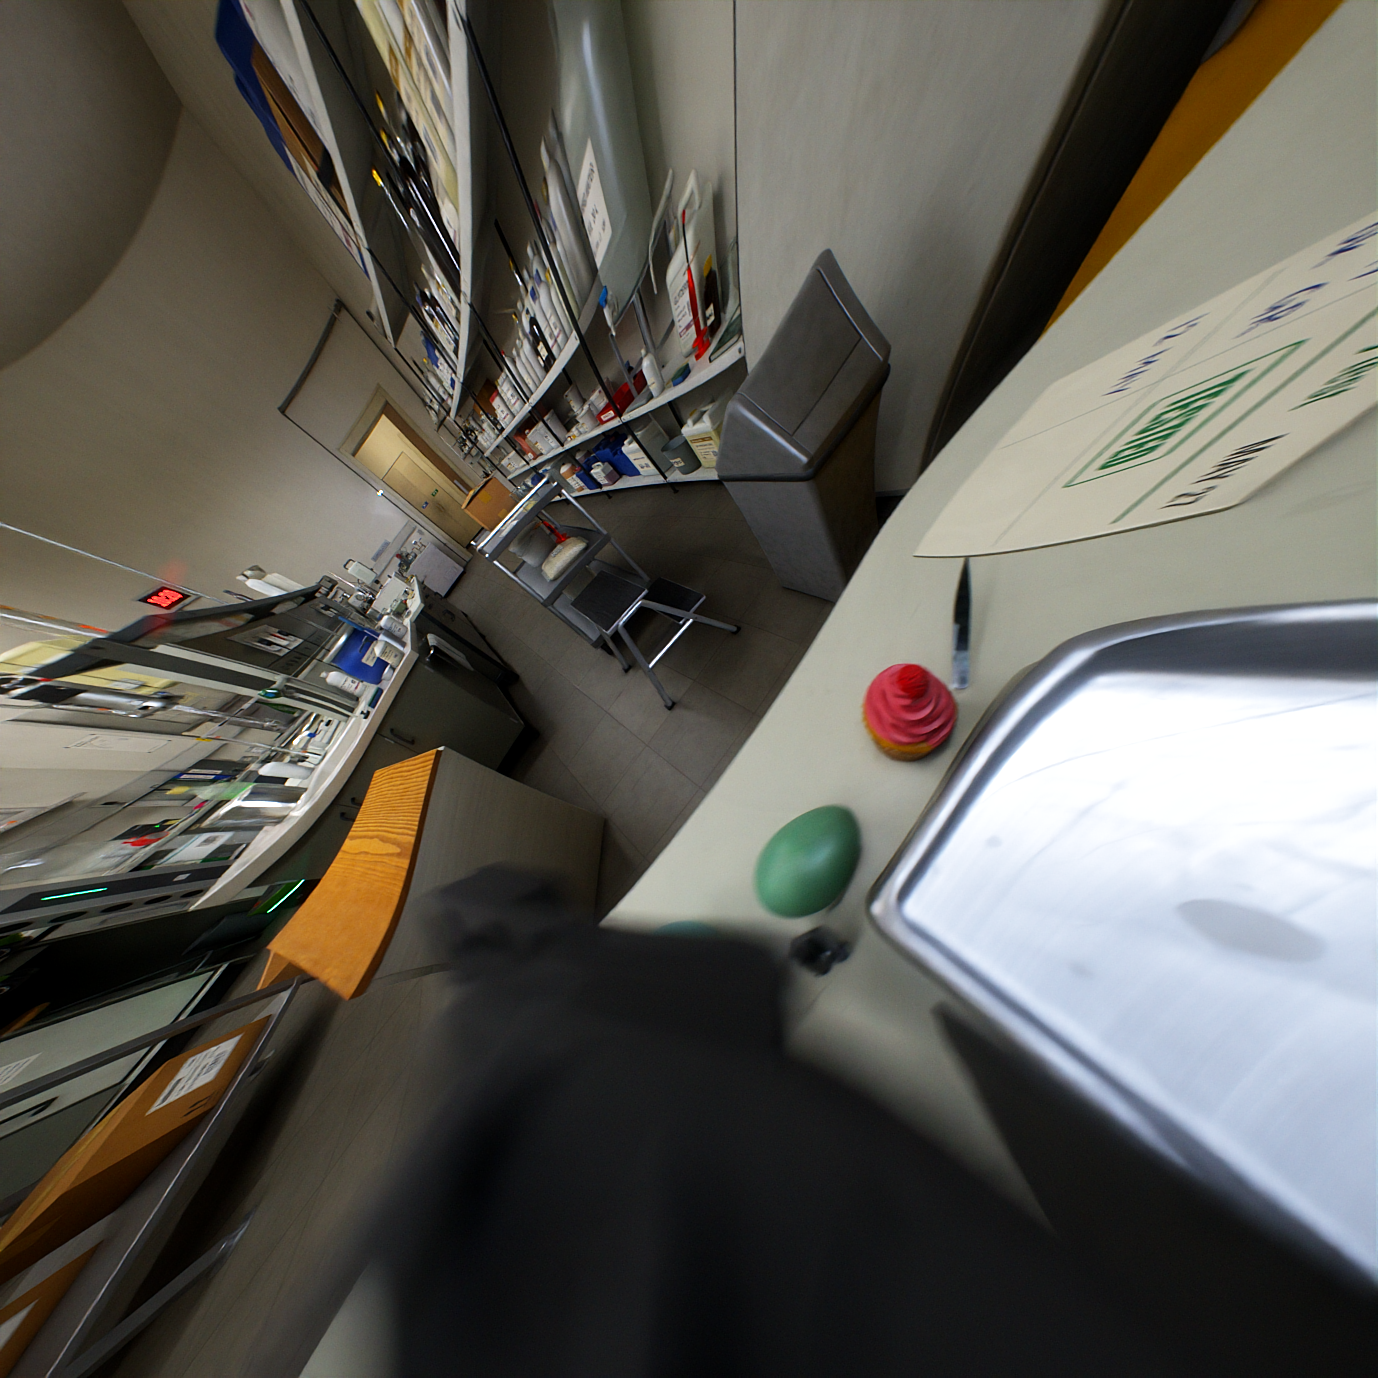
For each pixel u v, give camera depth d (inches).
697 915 10.17
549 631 99.75
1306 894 5.79
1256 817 6.09
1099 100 32.80
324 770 66.72
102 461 164.43
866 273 36.35
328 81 87.05
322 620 100.59
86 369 159.72
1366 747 6.17
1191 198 11.90
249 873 53.55
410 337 150.37
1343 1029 5.49
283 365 170.69
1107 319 11.38
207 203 161.52
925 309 35.81
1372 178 10.04
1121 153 37.15
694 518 86.28
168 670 58.44
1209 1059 5.58
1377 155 10.22
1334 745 6.23
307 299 170.54
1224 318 9.81
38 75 135.97
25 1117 107.67
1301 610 6.11
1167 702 6.80
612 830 58.46
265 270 166.48
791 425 31.75
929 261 34.66
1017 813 6.80
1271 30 29.28
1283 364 8.85
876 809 8.64
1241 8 28.82
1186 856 6.07
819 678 11.35
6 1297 94.04
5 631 172.81
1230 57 29.69
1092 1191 2.88
